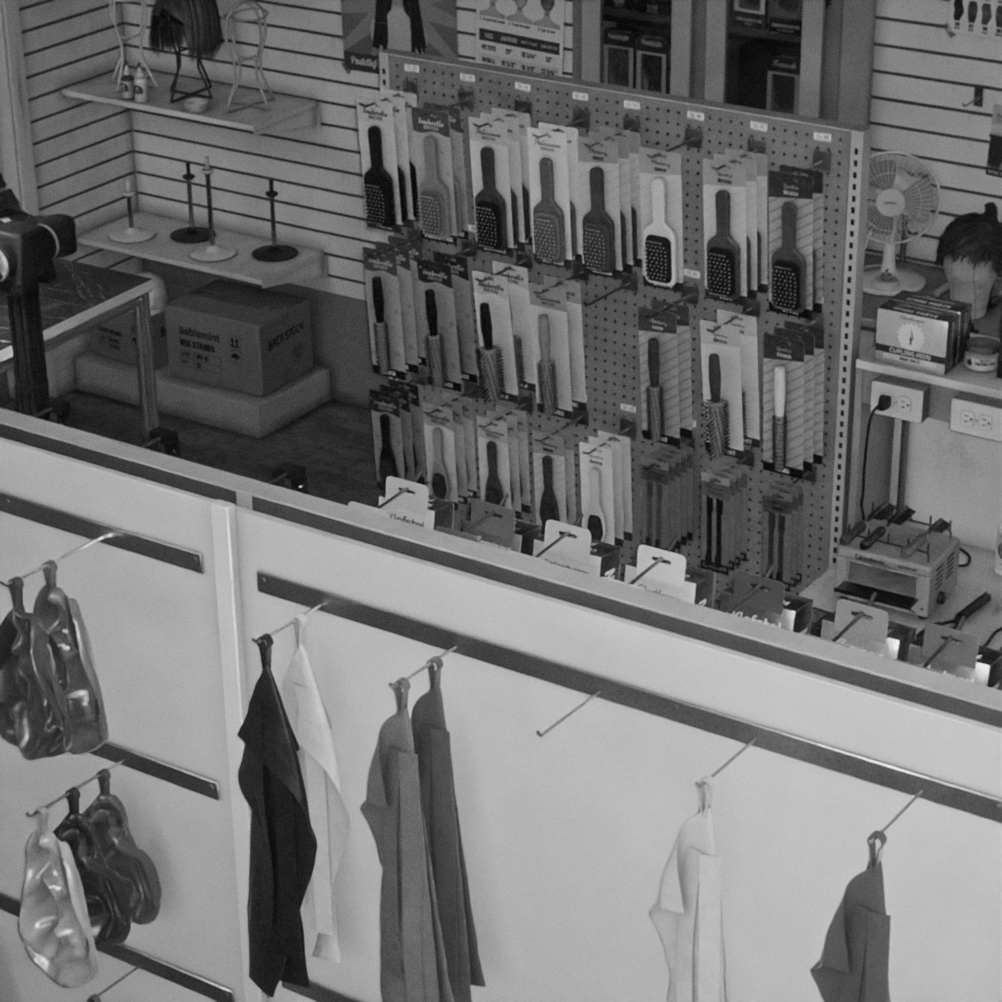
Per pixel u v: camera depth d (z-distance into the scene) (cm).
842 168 495.8
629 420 549.6
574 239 528.0
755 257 505.2
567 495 555.5
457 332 558.3
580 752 315.1
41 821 352.7
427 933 323.0
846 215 499.3
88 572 356.2
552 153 516.9
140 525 346.1
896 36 671.2
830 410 518.8
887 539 498.6
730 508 528.8
